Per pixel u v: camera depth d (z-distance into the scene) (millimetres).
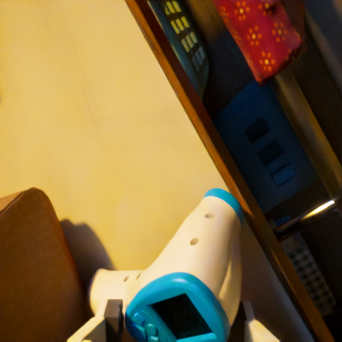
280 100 298
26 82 279
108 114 259
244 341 202
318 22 833
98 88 255
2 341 224
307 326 250
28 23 261
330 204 311
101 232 299
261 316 262
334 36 829
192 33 783
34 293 251
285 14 293
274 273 246
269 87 734
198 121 233
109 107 256
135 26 229
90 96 260
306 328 251
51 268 268
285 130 759
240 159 817
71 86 263
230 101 805
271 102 745
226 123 818
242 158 815
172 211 264
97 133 268
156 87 237
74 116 271
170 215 265
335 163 298
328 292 787
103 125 263
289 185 804
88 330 193
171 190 258
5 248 235
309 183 788
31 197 260
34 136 294
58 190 303
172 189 257
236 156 818
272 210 850
